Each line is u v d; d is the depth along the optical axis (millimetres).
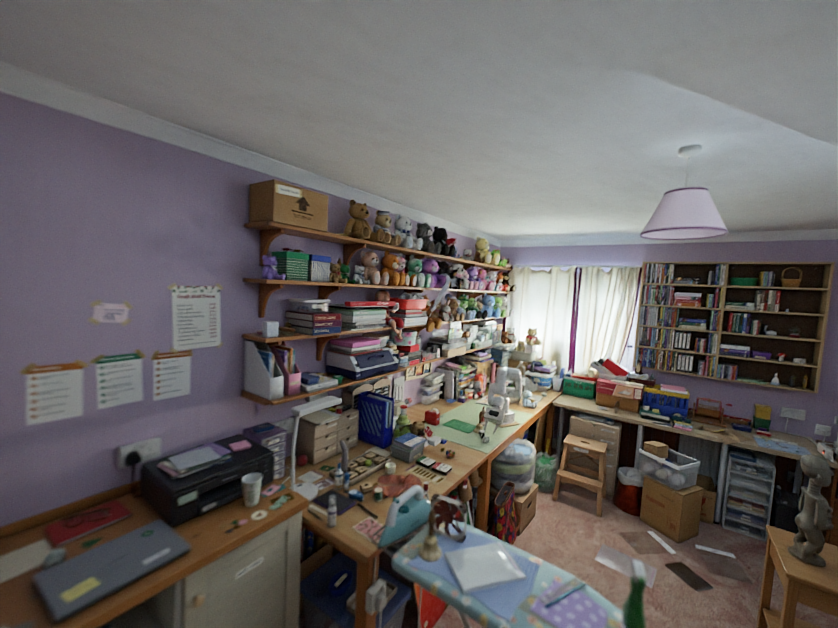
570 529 2790
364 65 1056
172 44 1005
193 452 1541
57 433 1339
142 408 1553
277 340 1819
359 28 904
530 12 824
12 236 1208
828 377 2973
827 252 2956
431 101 1241
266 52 1019
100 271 1402
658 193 2180
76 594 1011
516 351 4122
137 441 1548
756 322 3105
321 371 2352
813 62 943
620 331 3790
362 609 1475
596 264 3943
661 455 2908
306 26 907
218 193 1736
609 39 897
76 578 1064
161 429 1620
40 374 1289
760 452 3004
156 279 1556
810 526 1676
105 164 1388
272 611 1495
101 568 1104
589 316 3872
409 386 3190
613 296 3777
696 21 825
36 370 1280
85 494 1420
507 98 1196
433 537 1265
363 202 2529
